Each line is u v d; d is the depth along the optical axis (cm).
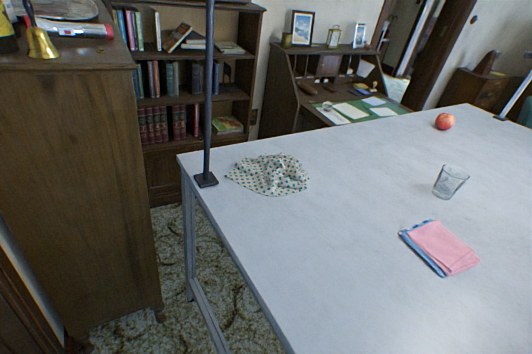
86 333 122.0
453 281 73.8
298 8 198.2
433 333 62.1
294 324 59.5
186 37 155.6
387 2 227.1
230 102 213.0
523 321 67.7
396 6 523.7
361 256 76.2
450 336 62.1
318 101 195.4
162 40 168.0
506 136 155.0
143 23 158.8
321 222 84.3
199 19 170.6
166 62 162.4
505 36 331.6
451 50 298.7
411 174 111.8
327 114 180.0
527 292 74.4
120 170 85.0
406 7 508.2
